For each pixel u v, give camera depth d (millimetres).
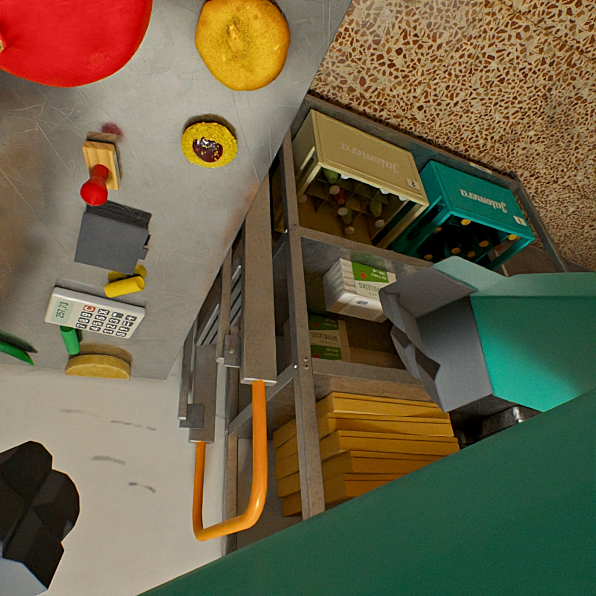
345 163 1176
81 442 920
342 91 1336
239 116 456
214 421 1018
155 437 992
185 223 590
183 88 425
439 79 1324
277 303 1121
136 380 1045
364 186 1444
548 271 2000
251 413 899
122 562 839
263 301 774
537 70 1321
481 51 1258
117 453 939
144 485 928
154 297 740
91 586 799
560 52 1278
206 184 533
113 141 471
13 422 886
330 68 1271
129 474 927
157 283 706
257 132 474
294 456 900
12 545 60
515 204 1539
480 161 1616
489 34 1218
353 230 1441
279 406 861
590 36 1244
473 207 1389
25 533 62
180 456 994
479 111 1431
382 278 1003
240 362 708
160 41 386
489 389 63
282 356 1273
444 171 1444
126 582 825
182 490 956
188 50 394
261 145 489
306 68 416
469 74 1316
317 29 386
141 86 420
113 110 439
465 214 1339
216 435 1058
